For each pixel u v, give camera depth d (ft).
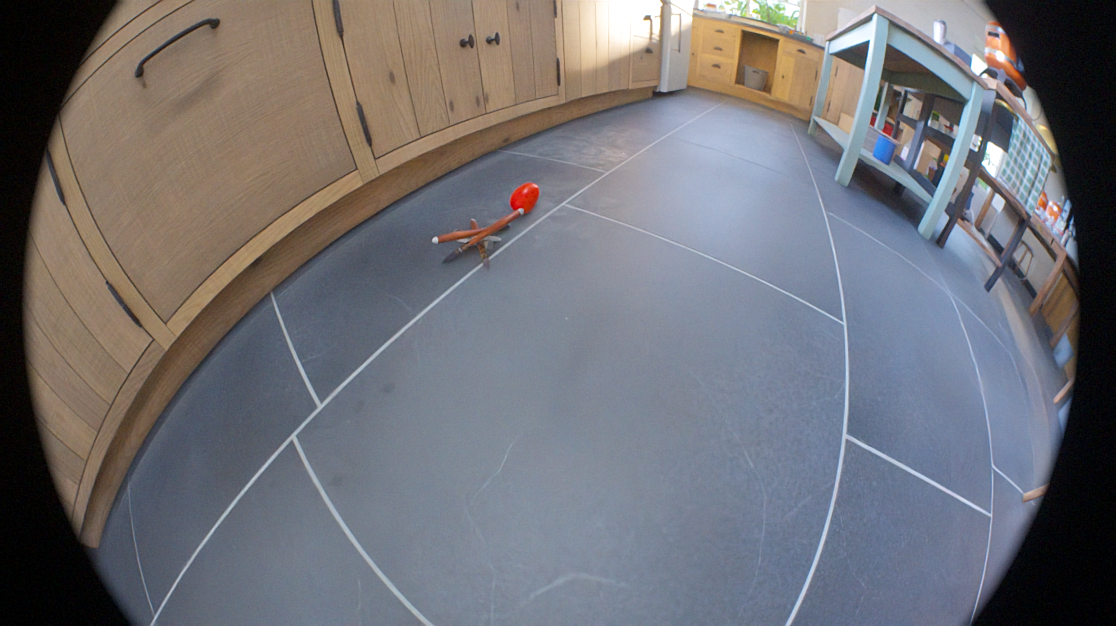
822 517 0.591
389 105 1.670
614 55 3.476
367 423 0.983
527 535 0.730
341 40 1.106
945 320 0.997
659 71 4.882
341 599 0.501
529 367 1.146
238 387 1.049
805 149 3.555
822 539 0.537
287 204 1.394
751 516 0.678
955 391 0.633
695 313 1.280
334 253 1.819
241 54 0.634
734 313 1.263
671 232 1.717
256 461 0.796
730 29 6.011
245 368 1.139
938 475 0.420
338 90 1.307
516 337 1.247
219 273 1.109
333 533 0.669
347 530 0.691
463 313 1.354
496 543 0.712
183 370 1.012
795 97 6.222
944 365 0.780
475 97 2.227
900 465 0.578
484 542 0.713
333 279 1.610
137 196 0.423
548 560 0.673
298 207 1.472
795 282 1.382
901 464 0.578
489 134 2.764
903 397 0.778
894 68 1.843
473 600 0.578
